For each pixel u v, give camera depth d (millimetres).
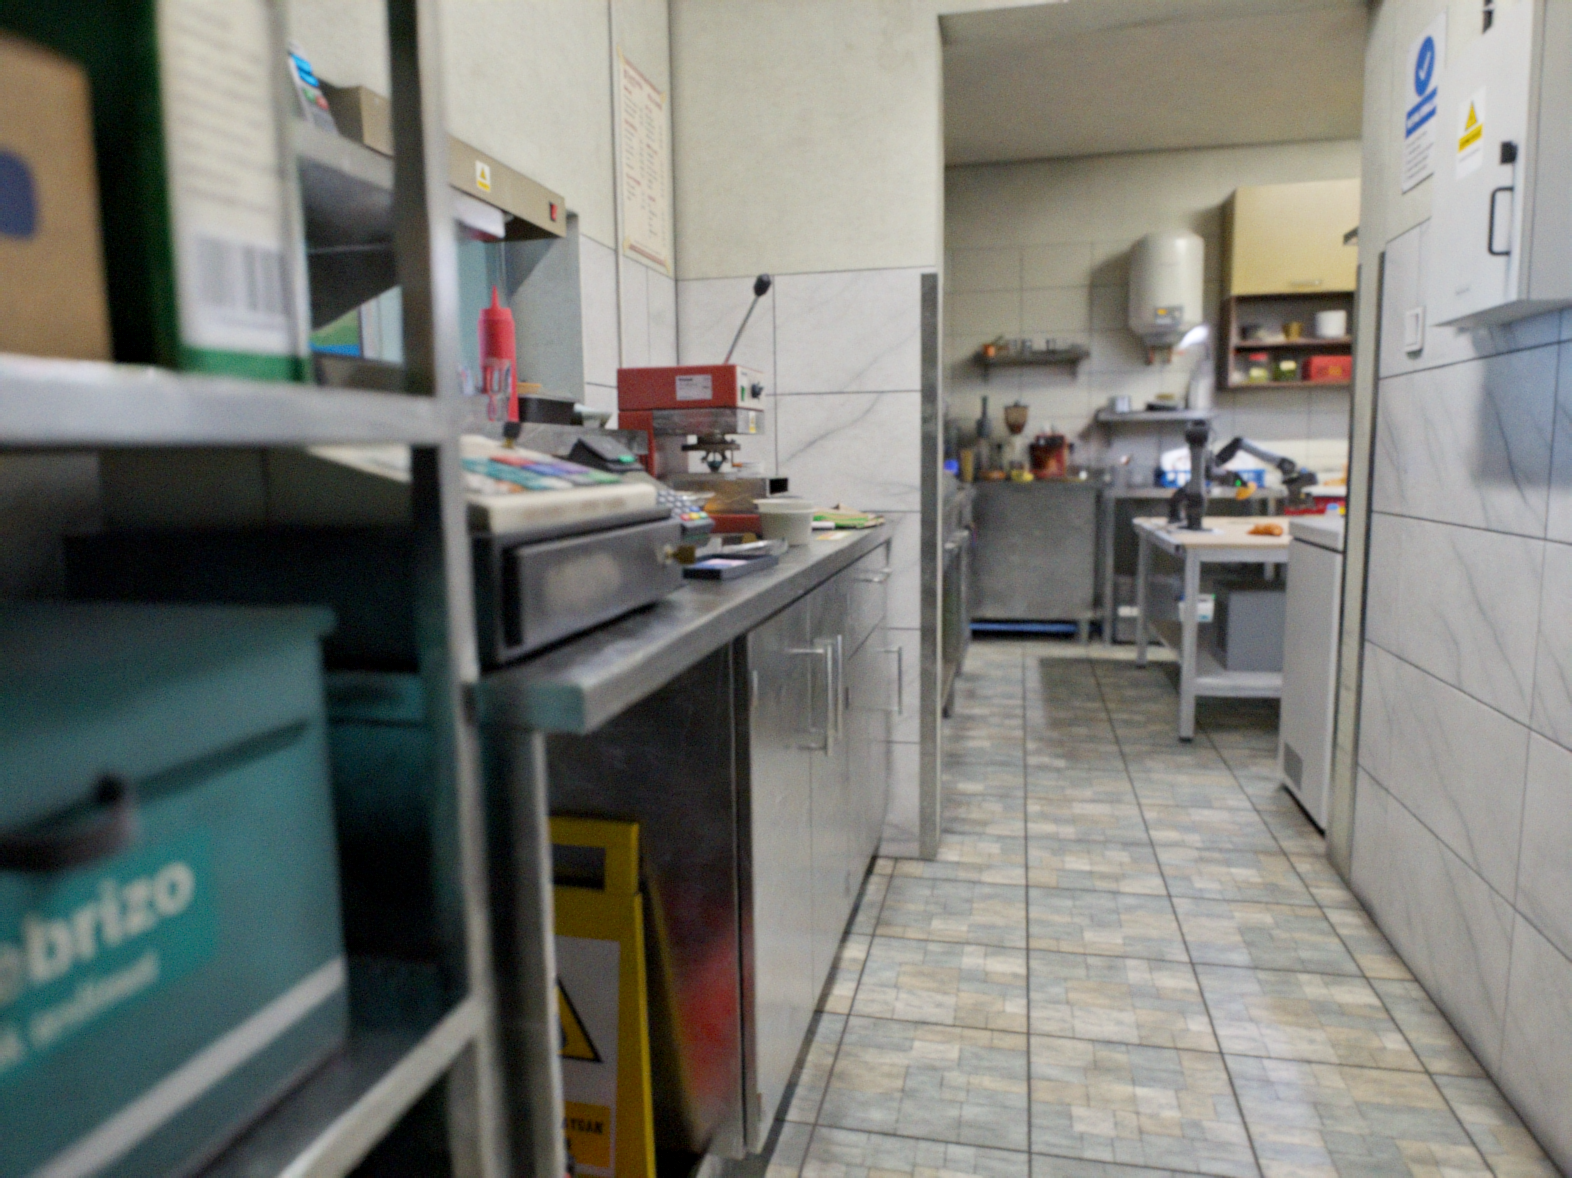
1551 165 1397
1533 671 1592
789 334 2598
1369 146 2375
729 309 2624
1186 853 2703
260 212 616
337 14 1323
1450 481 1914
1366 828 2348
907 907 2411
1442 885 1921
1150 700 4373
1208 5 2381
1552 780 1527
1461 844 1841
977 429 5919
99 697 479
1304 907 2368
